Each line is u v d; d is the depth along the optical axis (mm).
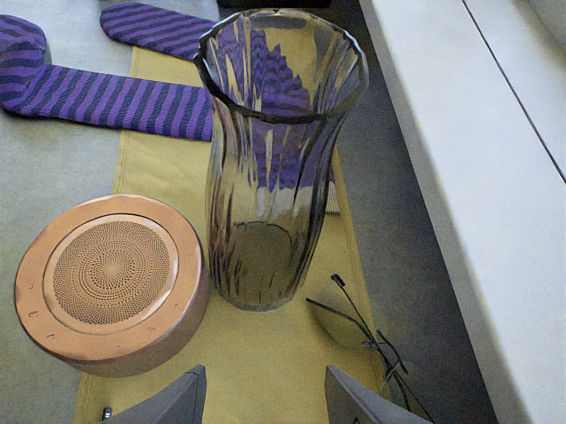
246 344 291
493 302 213
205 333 293
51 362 277
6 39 436
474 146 273
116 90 408
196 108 402
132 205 283
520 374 195
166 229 275
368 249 341
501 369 199
